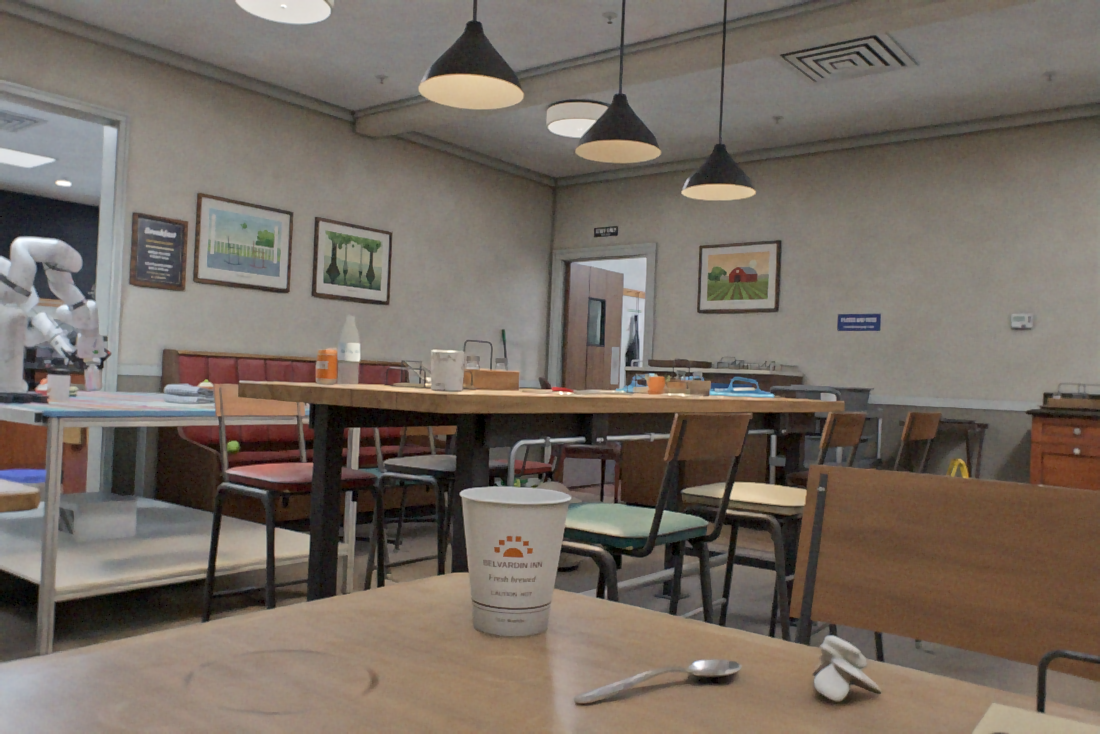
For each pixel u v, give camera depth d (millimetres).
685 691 603
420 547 4958
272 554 2548
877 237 6148
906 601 1066
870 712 577
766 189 6676
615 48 4780
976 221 5756
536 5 4273
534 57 4963
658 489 6506
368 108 6048
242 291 5531
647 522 1998
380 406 2069
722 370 6216
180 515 4324
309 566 2515
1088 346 5340
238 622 722
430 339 6796
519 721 538
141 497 4854
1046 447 5018
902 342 6016
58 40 4657
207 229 5325
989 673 3107
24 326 3273
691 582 4355
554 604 822
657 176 7279
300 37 4809
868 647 3365
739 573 4614
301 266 5867
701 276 6976
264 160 5633
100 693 555
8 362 3229
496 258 7363
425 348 6757
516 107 5463
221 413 2868
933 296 5903
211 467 4765
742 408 3053
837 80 5104
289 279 5771
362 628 720
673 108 5773
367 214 6291
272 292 5699
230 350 5475
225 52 5086
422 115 5742
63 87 4681
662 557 4958
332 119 6037
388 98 5810
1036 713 537
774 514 2561
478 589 723
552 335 7877
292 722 522
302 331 5885
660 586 4241
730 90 5378
